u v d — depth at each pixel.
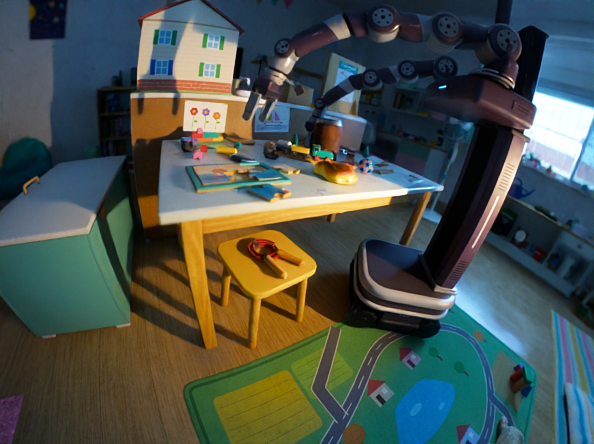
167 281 0.878
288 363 0.659
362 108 3.498
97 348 0.500
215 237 1.251
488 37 0.302
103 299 0.519
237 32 0.816
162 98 0.789
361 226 1.693
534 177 1.528
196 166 0.546
